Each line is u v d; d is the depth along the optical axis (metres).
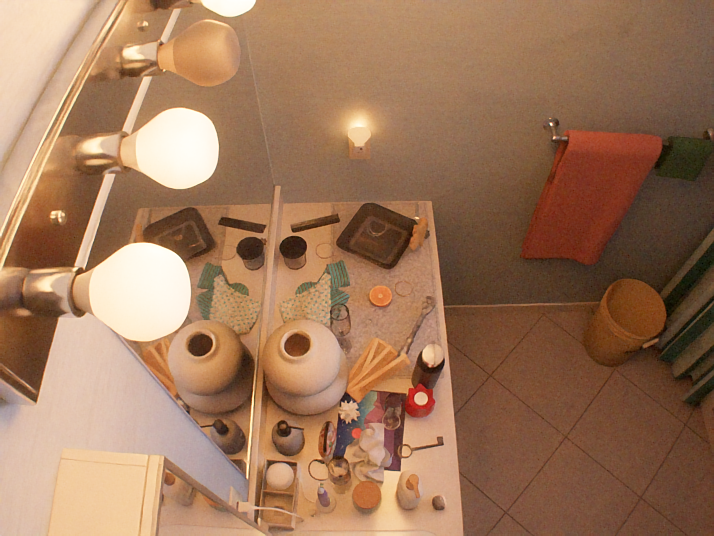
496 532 2.088
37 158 0.403
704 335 2.110
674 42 1.352
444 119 1.645
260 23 1.359
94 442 0.549
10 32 0.390
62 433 0.483
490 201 1.970
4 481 0.378
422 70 1.491
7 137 0.402
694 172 1.653
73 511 0.444
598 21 1.323
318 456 1.466
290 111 1.619
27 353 0.381
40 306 0.375
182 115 0.449
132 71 0.551
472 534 2.089
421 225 1.832
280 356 1.357
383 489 1.410
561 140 1.603
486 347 2.570
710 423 2.194
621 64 1.437
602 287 2.483
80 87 0.465
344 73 1.502
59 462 0.471
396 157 1.786
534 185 1.892
